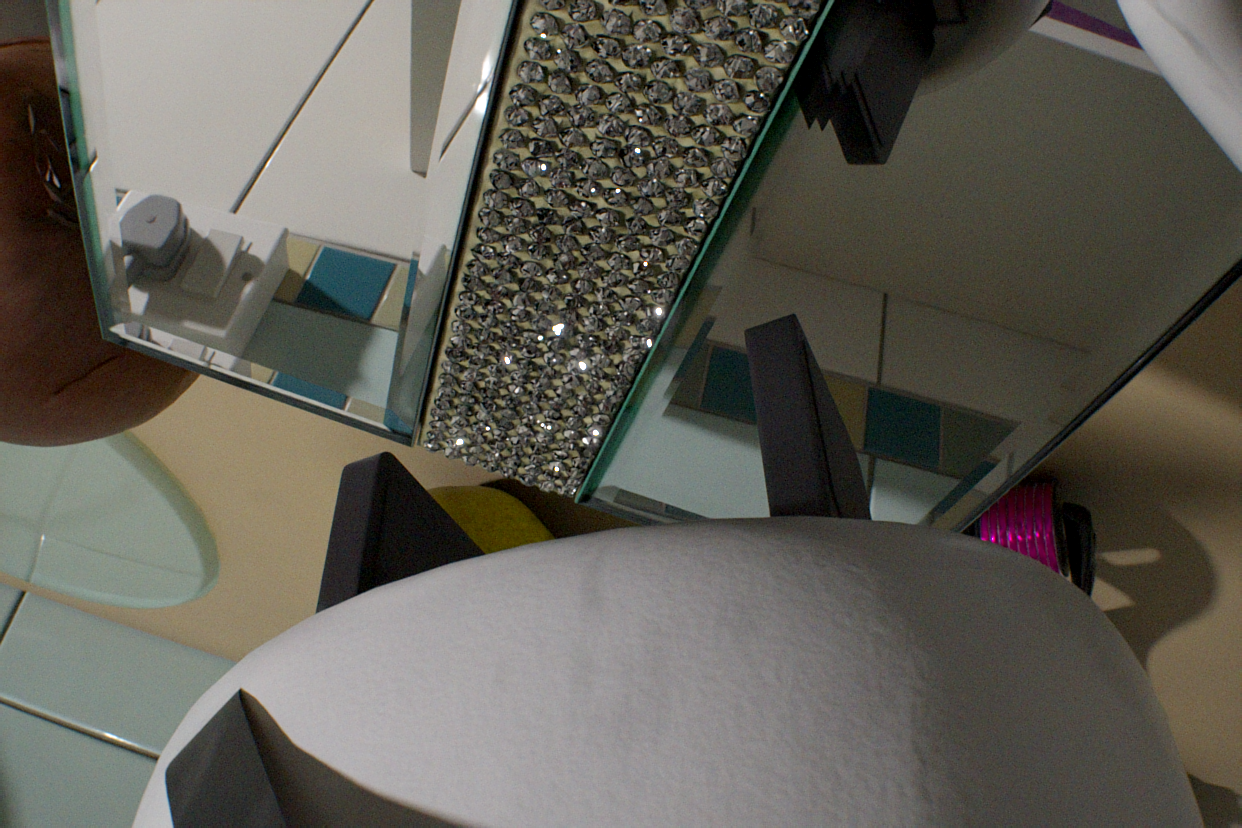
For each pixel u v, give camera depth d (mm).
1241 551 248
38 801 427
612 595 54
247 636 442
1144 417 217
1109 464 232
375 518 88
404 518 92
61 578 418
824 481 70
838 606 52
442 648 54
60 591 437
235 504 340
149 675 469
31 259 152
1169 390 209
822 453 73
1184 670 302
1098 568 267
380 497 90
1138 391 211
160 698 464
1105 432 224
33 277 153
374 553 86
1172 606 275
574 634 52
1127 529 251
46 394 163
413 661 54
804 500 70
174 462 326
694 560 55
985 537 234
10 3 187
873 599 52
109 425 178
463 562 61
